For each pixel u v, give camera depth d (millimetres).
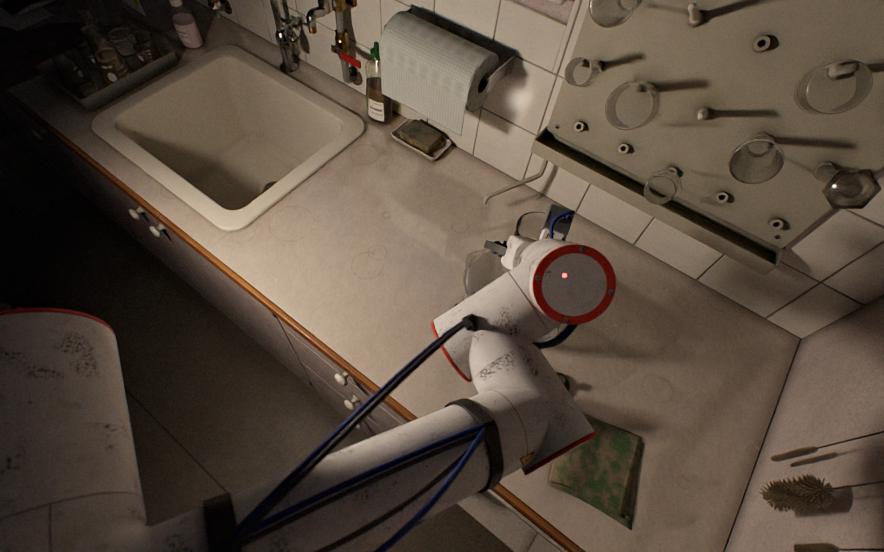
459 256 1042
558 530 765
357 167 1174
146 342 1819
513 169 1149
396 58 952
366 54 1200
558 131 971
